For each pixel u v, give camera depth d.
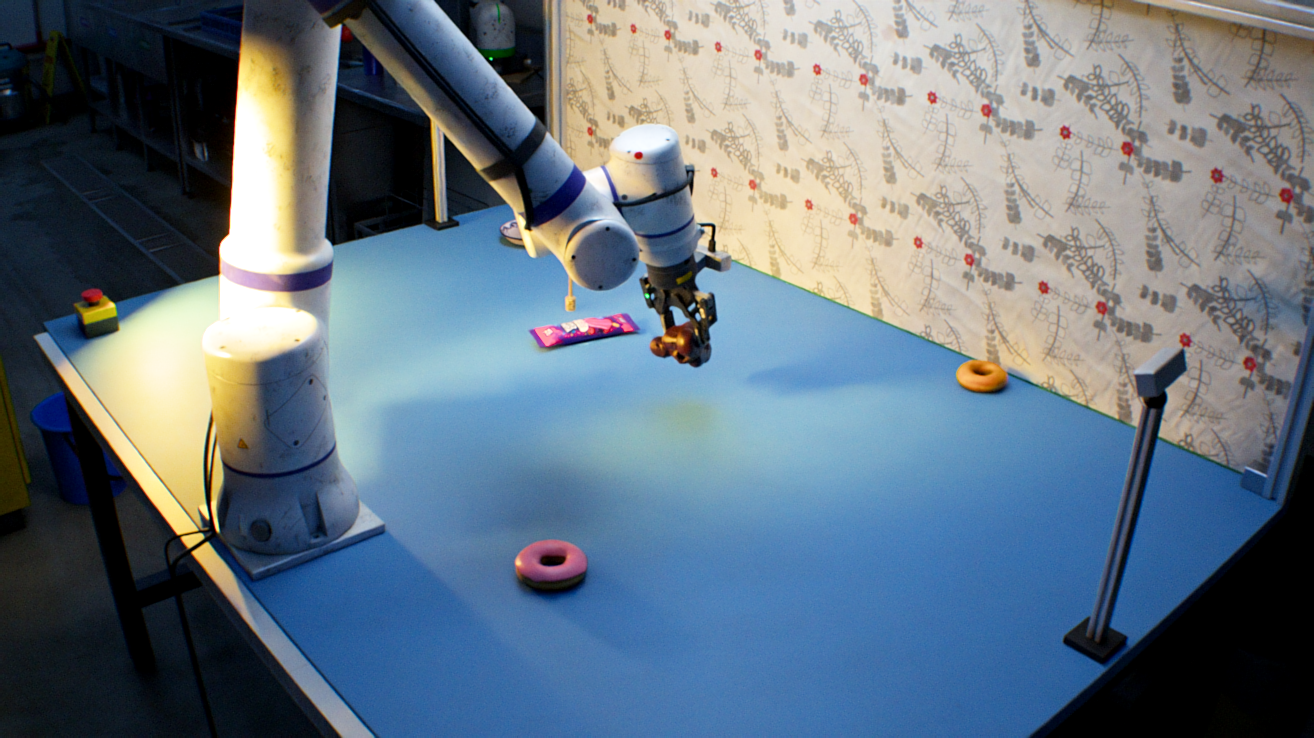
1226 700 2.130
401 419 1.880
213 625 2.741
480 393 1.967
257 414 1.434
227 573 1.491
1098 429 1.885
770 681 1.330
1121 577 1.336
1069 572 1.522
